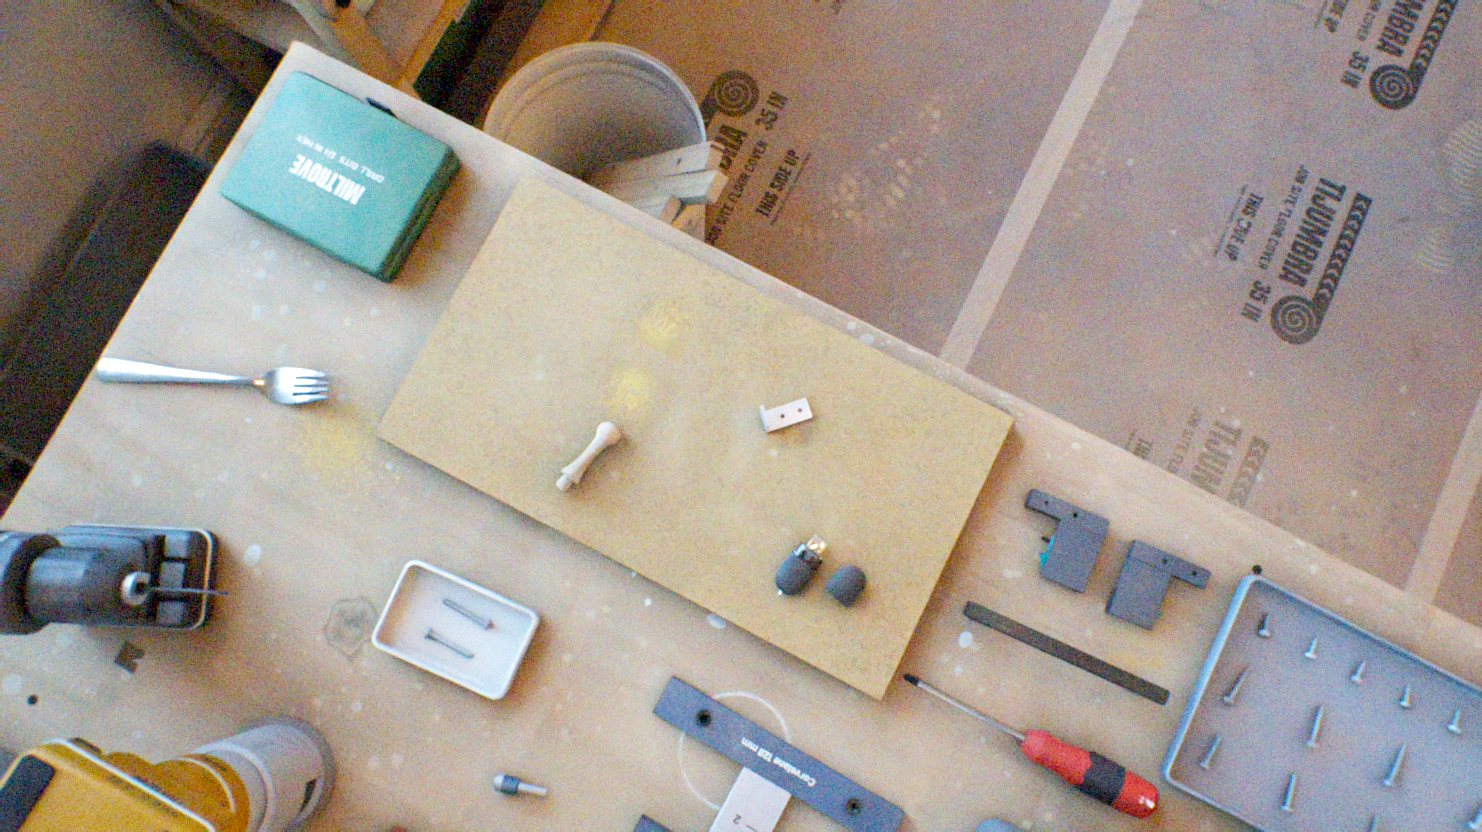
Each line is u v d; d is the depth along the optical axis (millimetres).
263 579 812
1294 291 1731
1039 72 1794
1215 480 1681
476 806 784
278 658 802
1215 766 784
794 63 1798
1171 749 779
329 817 783
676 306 828
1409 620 805
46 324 1402
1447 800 780
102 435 830
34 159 1336
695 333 824
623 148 1720
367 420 832
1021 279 1735
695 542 798
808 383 817
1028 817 782
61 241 1445
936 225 1751
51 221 1411
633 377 818
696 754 790
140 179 1442
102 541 752
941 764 789
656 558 796
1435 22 1809
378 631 789
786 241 1747
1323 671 795
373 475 824
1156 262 1740
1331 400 1702
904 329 1722
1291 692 793
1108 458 826
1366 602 807
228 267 852
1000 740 791
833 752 790
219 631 805
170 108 1524
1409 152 1771
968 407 814
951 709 795
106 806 562
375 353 840
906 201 1758
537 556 814
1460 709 790
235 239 856
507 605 803
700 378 818
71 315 1436
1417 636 803
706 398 816
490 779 788
